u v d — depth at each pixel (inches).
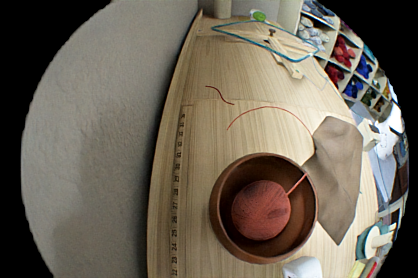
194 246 10.51
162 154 10.19
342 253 9.53
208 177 12.49
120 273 5.78
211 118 14.66
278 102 15.73
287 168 9.61
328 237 10.33
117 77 6.04
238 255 6.78
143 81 9.21
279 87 16.78
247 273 9.67
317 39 25.96
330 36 23.21
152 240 8.11
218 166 12.84
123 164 7.68
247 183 11.60
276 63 18.79
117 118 6.78
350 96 41.86
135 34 6.29
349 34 19.08
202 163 12.93
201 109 15.10
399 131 8.66
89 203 4.71
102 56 4.29
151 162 11.93
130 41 6.09
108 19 3.13
